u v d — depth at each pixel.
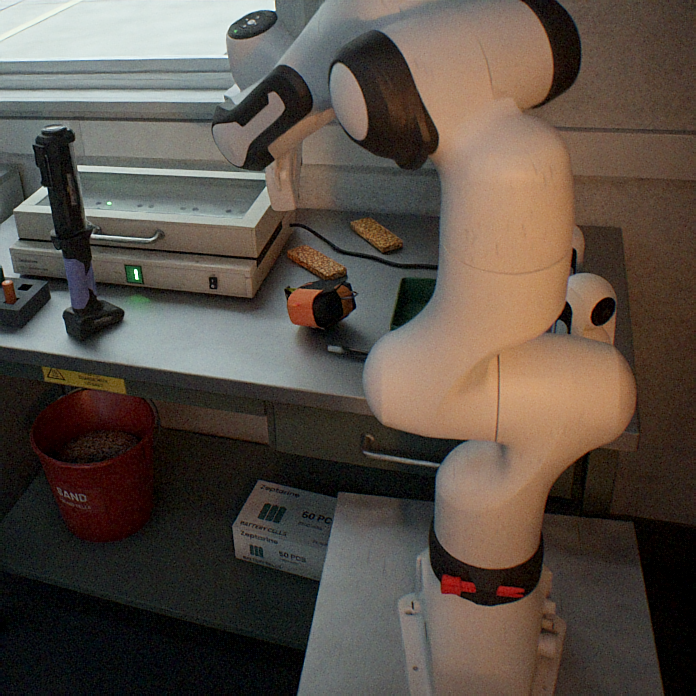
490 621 0.888
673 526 1.708
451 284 0.767
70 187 1.333
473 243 0.719
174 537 1.802
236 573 1.693
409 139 0.710
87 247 1.382
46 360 1.405
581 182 1.522
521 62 0.709
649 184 1.474
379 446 1.236
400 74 0.697
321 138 1.666
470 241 0.720
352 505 1.196
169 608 1.637
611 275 1.375
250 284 1.439
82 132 1.884
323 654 0.988
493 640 0.879
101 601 1.897
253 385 1.255
